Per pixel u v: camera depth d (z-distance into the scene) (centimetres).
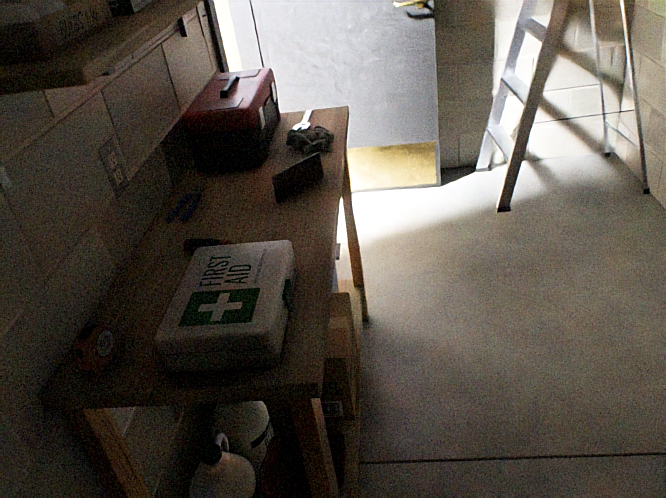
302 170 142.0
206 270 103.9
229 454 133.5
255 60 297.7
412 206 308.3
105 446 102.4
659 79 268.0
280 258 103.9
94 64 66.0
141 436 126.6
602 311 219.5
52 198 101.2
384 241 282.4
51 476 94.7
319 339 95.2
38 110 99.1
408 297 242.6
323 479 102.5
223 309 93.2
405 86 293.7
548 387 191.9
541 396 189.1
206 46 194.4
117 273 122.0
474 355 208.9
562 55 303.4
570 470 165.3
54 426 96.7
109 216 120.5
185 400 90.8
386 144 311.6
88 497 104.7
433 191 319.4
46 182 99.8
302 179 142.9
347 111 188.4
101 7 83.6
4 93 65.3
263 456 150.1
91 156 115.3
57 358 98.9
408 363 210.0
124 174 127.4
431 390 197.6
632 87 261.8
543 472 165.9
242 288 97.5
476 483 165.8
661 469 161.8
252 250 107.6
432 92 294.0
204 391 89.4
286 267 102.5
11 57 69.4
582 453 169.4
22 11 69.0
